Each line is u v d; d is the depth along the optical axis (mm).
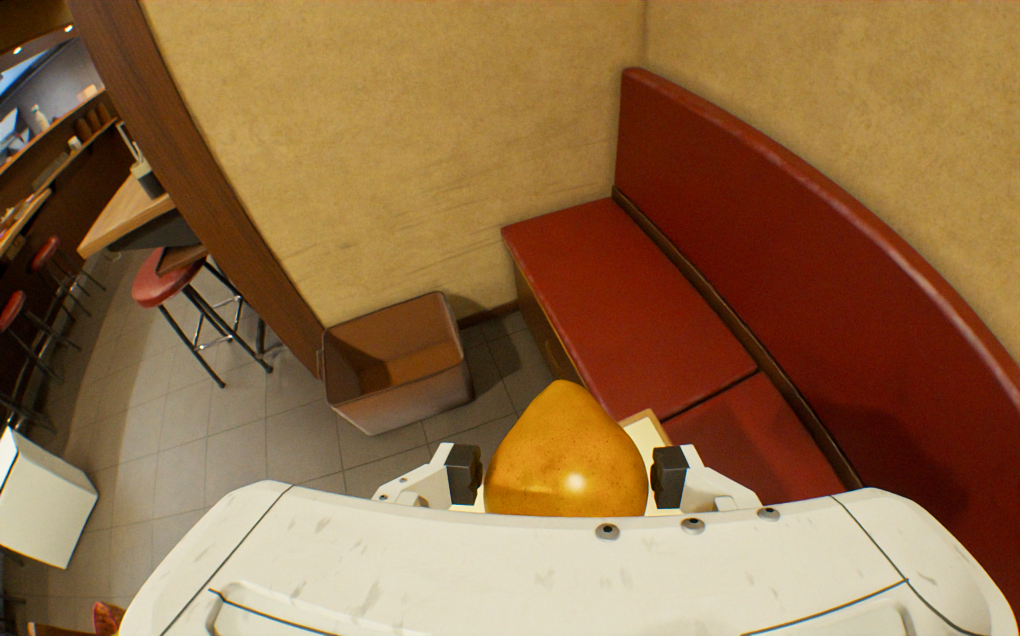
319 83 701
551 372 1291
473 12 704
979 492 286
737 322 829
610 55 876
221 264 889
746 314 790
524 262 1047
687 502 115
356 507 91
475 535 83
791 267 622
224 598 58
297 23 592
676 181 876
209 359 1479
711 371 783
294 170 818
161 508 1032
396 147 881
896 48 322
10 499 610
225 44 555
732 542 72
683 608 58
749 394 736
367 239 1040
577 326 896
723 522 78
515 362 1351
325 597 62
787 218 595
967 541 294
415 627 58
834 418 595
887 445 473
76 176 2092
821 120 511
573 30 800
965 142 281
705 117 698
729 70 658
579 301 943
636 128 946
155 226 770
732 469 644
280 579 65
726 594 59
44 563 771
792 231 593
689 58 748
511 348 1390
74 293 1981
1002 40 161
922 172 367
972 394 308
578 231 1109
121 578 828
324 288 1101
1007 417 249
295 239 949
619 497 116
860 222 454
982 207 286
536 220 1158
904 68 325
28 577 694
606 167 1149
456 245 1173
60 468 911
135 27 427
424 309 1277
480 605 63
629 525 83
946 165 324
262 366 1377
